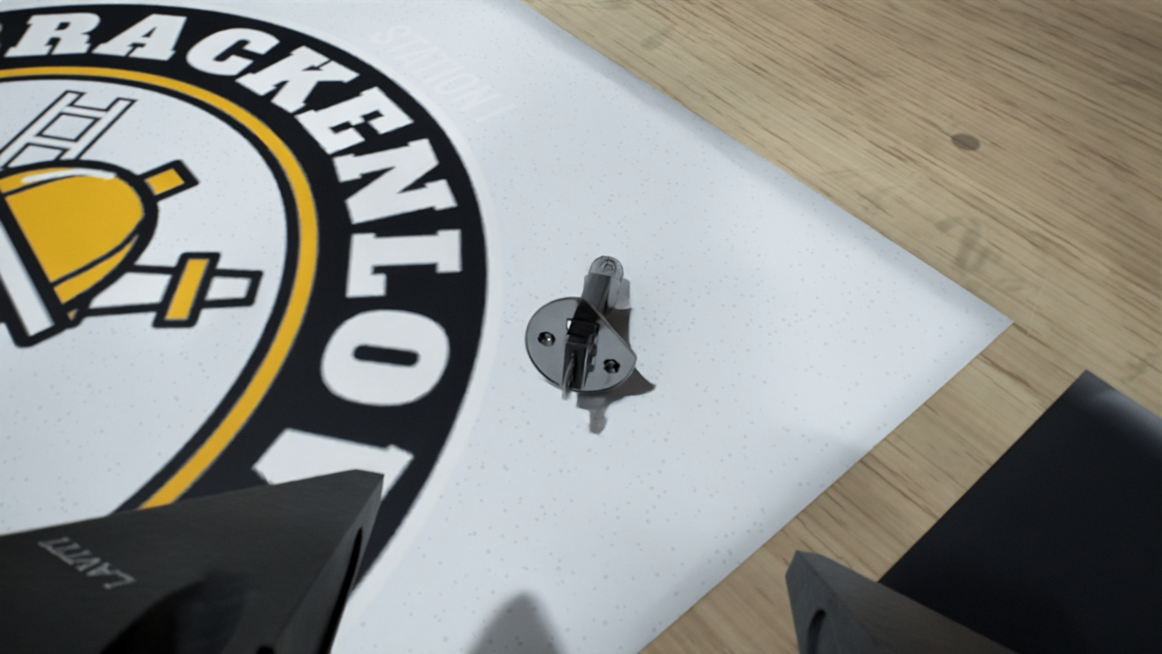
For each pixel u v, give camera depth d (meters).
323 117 0.250
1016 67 0.279
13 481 0.164
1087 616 0.151
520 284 0.205
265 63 0.270
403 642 0.146
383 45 0.278
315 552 0.083
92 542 0.075
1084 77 0.276
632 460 0.172
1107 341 0.197
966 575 0.156
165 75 0.264
